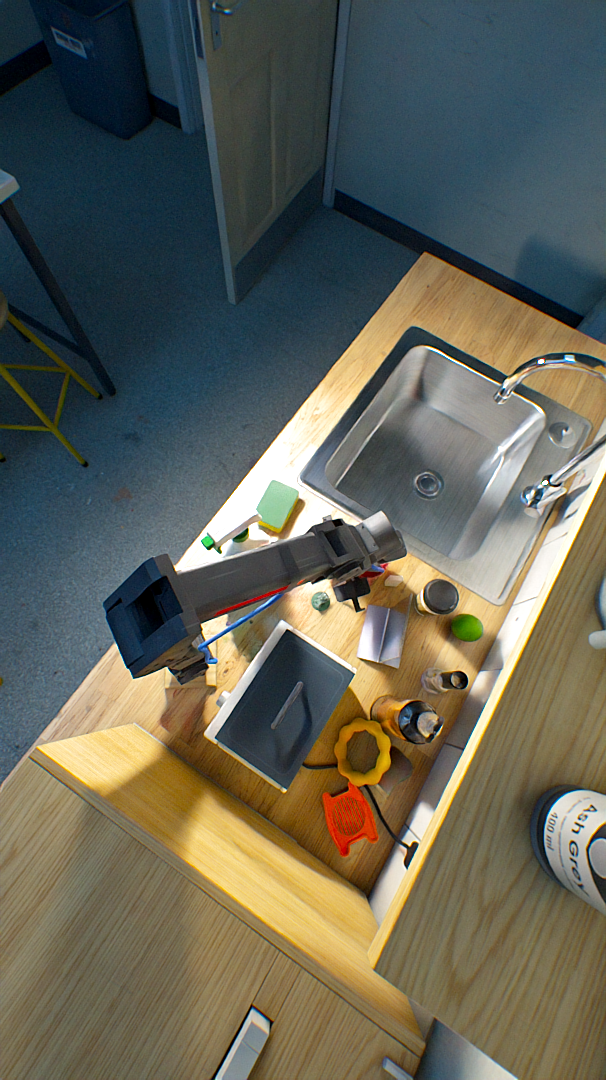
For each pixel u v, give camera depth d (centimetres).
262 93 165.4
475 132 187.6
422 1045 41.3
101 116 251.0
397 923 28.8
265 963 42.4
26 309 214.5
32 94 263.6
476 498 116.3
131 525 183.7
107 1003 40.7
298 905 51.6
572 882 26.8
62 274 222.6
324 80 196.1
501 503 98.0
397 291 114.6
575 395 107.8
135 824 45.3
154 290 223.2
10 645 166.0
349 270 236.1
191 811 57.4
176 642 40.2
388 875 70.5
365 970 47.2
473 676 85.1
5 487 185.3
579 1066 27.1
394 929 28.6
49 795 45.6
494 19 158.5
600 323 210.9
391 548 62.7
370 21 177.5
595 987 28.4
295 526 92.4
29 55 263.1
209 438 198.9
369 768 78.8
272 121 179.2
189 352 212.8
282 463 96.8
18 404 198.0
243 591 45.5
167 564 42.4
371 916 63.7
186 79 239.9
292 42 166.7
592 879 24.7
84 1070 39.2
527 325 113.8
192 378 208.3
